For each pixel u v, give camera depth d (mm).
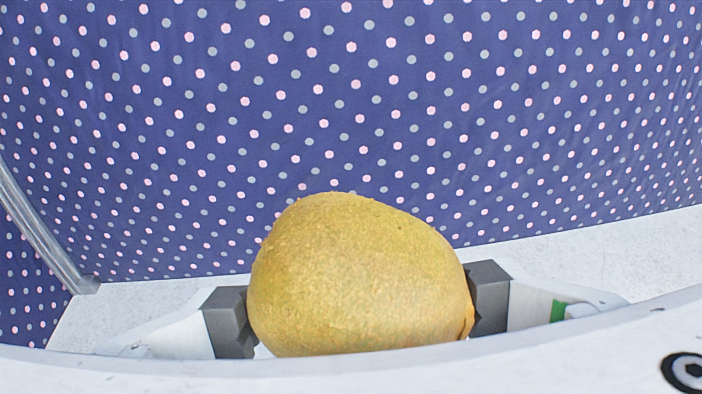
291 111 383
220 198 450
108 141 387
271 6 313
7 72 314
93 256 509
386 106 385
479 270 83
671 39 329
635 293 403
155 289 529
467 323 74
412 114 392
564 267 465
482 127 405
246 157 415
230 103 373
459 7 320
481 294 76
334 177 440
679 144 427
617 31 329
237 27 323
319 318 65
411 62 355
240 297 83
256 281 76
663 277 411
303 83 364
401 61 354
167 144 397
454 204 476
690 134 416
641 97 380
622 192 480
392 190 456
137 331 66
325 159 423
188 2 303
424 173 442
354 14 323
